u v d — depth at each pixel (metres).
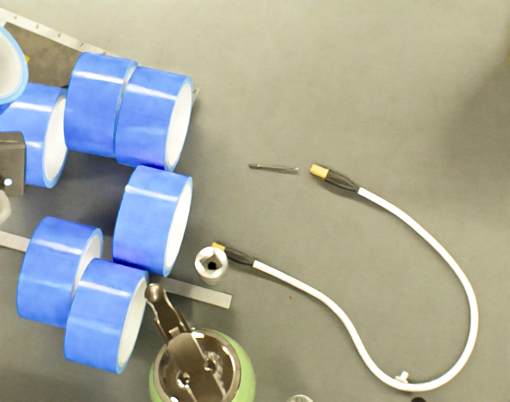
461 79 1.085
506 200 1.048
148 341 1.015
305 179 1.058
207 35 1.105
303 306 1.022
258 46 1.100
